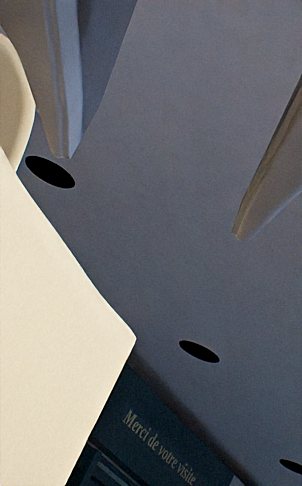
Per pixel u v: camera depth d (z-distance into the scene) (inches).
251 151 147.32
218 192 162.20
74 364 12.40
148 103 148.30
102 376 12.88
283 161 5.79
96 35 6.36
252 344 212.09
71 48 6.01
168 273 199.09
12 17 5.71
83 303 12.28
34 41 5.84
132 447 252.41
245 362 223.09
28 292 11.24
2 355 11.10
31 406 11.85
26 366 11.56
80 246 206.87
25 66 6.13
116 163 168.87
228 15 122.79
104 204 184.65
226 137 147.02
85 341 12.49
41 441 12.15
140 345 244.19
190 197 167.82
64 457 12.54
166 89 143.00
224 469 288.82
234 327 208.31
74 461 12.77
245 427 264.83
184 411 276.32
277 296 186.26
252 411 250.71
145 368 258.15
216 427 276.35
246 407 250.03
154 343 238.49
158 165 163.17
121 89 148.20
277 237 166.56
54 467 12.42
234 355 222.30
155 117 150.84
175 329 224.29
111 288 219.71
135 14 130.85
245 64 129.87
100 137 163.54
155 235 186.56
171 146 156.16
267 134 141.64
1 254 10.70
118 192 177.91
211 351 226.12
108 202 183.19
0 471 11.61
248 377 230.61
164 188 169.10
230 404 253.46
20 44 5.93
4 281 10.84
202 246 181.89
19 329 11.26
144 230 186.77
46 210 198.60
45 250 11.33
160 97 145.49
